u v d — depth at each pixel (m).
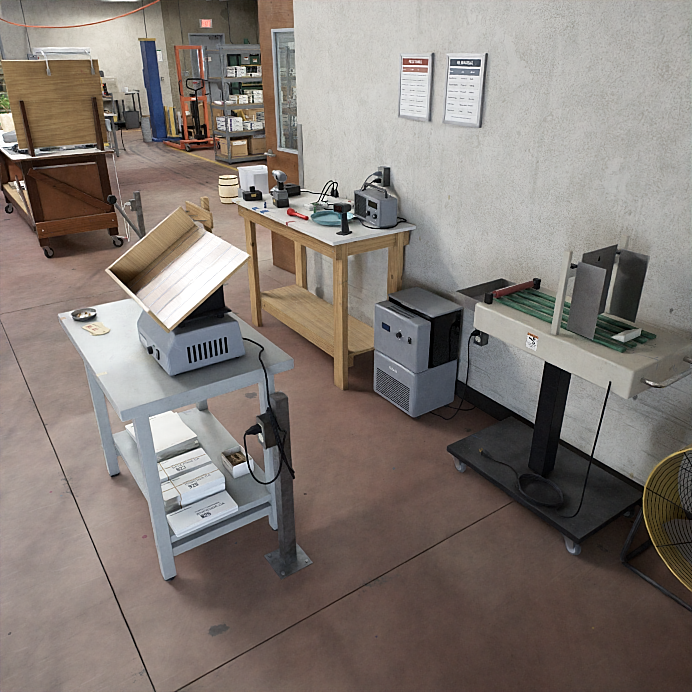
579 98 2.343
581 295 2.074
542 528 2.467
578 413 2.735
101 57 14.635
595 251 2.093
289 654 1.956
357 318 4.089
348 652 1.962
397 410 3.277
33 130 5.252
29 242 6.171
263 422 1.970
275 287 4.977
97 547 2.380
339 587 2.200
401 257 3.353
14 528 2.476
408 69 3.061
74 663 1.929
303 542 2.401
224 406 3.319
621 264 2.193
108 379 1.973
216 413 3.255
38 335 4.154
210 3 15.595
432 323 3.438
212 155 11.218
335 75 3.605
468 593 2.173
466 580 2.227
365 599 2.151
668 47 2.029
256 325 4.274
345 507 2.584
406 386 3.113
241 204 3.808
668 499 2.229
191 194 8.193
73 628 2.046
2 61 4.855
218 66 16.424
